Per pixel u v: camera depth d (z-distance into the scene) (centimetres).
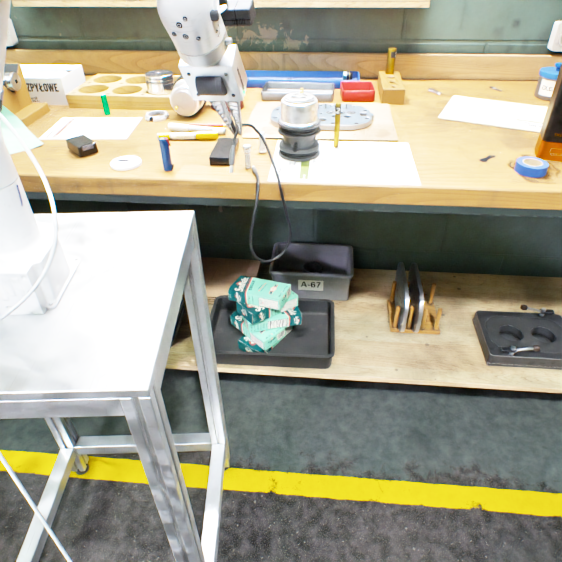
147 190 96.5
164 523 79.4
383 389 166.9
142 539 127.9
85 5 137.7
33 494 138.1
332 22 142.7
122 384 59.5
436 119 119.6
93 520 132.0
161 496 74.2
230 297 146.2
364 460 145.5
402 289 154.9
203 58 68.1
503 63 142.7
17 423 157.4
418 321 150.5
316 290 171.5
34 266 67.3
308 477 141.4
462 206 92.5
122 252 82.5
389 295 175.9
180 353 153.9
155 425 63.3
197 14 61.8
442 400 162.9
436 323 157.3
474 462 144.6
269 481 140.5
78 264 79.2
